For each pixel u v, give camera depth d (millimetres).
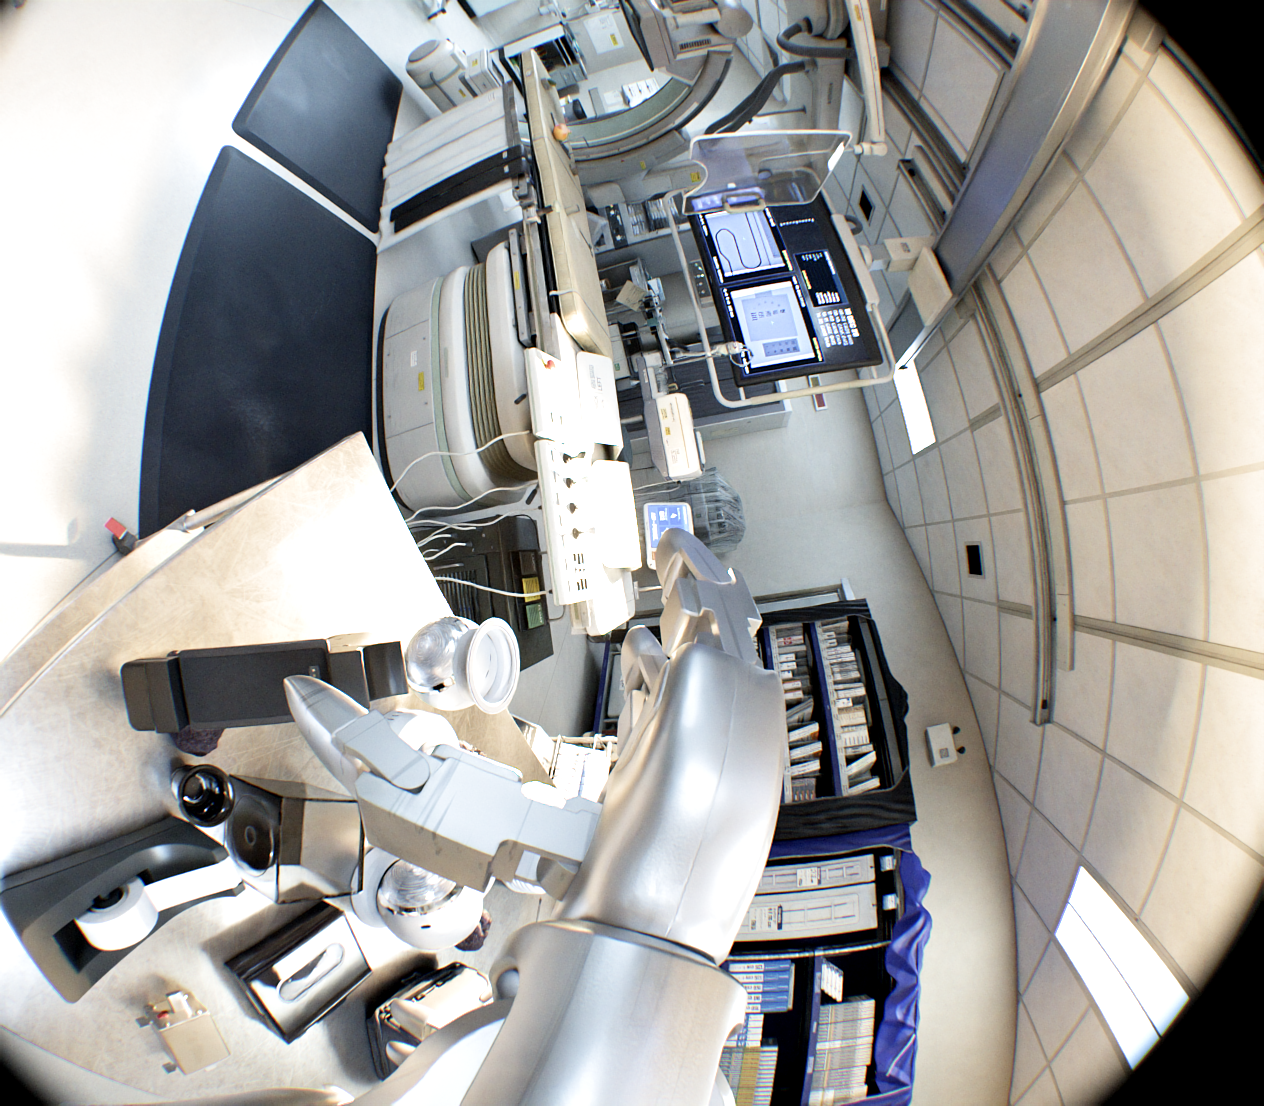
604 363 1607
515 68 3872
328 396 1425
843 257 2009
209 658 205
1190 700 530
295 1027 172
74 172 460
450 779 97
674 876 70
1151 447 772
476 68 1809
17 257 392
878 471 4365
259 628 309
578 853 86
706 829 76
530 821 92
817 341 2079
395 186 1667
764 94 1973
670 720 97
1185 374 520
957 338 2168
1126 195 482
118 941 94
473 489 1599
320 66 1236
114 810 158
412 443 1591
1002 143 817
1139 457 850
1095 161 538
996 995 974
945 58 958
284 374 1242
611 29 3569
